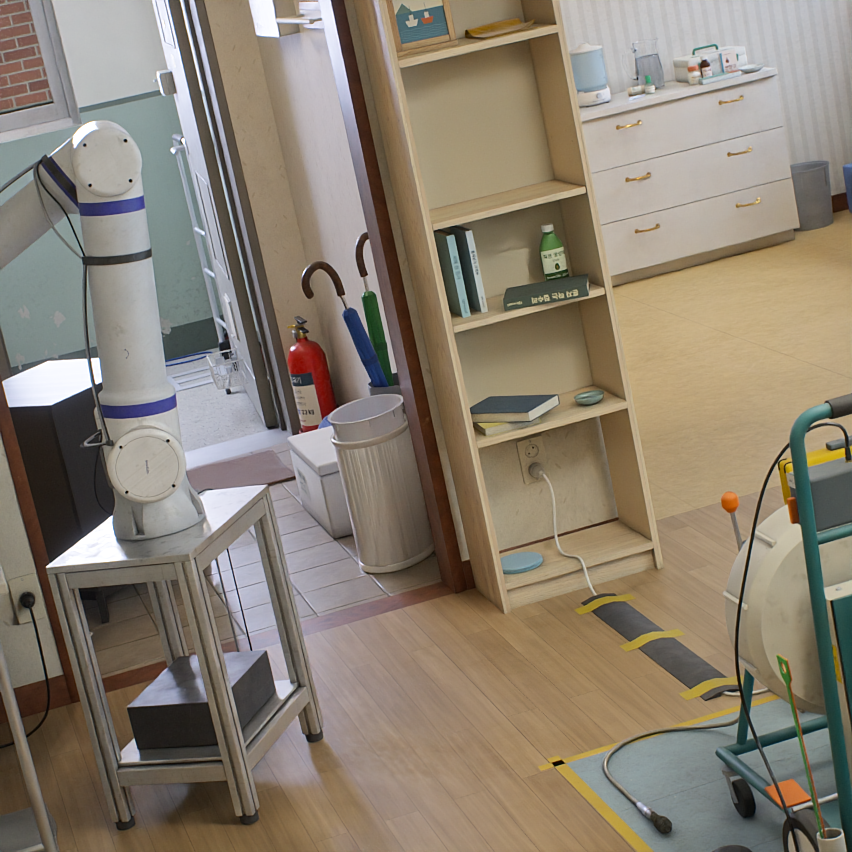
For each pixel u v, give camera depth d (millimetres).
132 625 5878
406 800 4389
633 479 5448
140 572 4326
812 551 3351
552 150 5387
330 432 6576
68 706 5349
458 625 5346
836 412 3294
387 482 5818
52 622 5312
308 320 7517
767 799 4061
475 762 4505
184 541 4367
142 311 4197
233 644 5553
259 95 7322
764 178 9050
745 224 9066
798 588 3668
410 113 5301
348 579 5886
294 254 7459
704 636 4939
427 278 5220
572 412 5337
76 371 6168
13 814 4708
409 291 5406
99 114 9164
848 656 3611
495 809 4261
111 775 4495
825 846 3343
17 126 9222
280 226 7427
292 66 6833
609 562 5430
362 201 5441
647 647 4928
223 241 7604
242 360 8042
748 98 8963
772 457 6193
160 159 9270
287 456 7348
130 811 4538
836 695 3434
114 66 9143
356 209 6471
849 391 6709
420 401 5460
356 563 6013
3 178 9106
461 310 5258
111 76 9148
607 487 5654
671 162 8924
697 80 8948
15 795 4848
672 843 3964
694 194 8978
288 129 7165
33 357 9283
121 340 4196
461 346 5451
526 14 5307
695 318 8135
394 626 5435
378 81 5179
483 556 5415
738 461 6222
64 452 5828
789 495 4266
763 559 3664
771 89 8983
